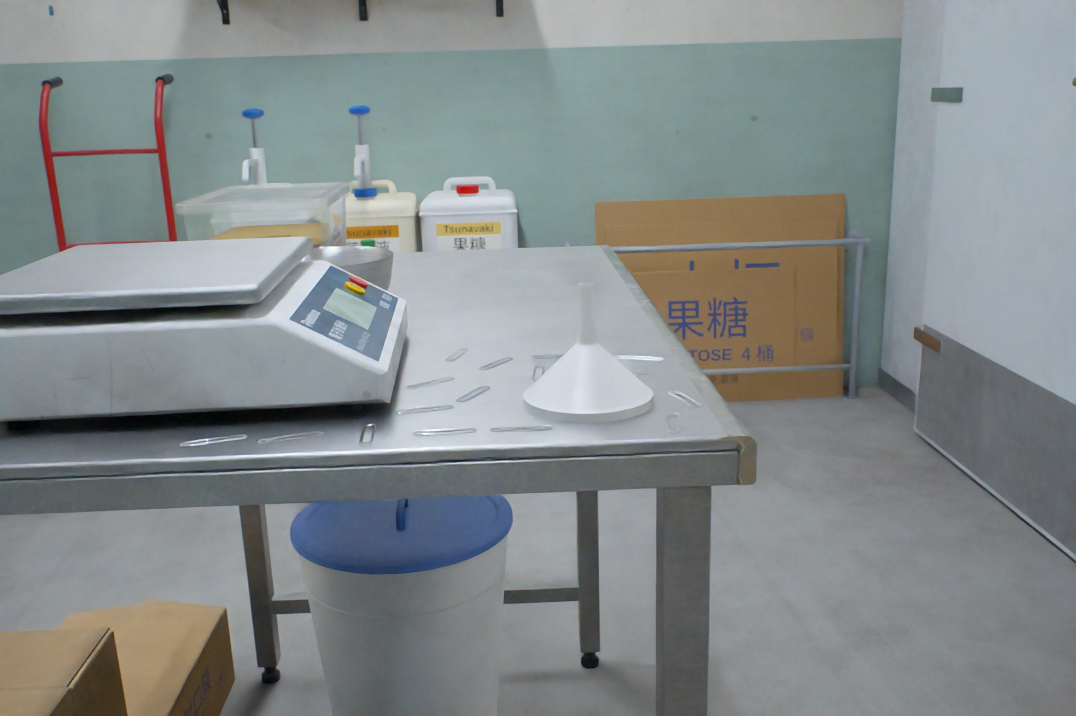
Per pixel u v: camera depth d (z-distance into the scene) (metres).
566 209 3.400
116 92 3.247
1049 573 2.198
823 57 3.299
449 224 3.066
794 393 3.473
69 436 0.798
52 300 0.777
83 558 2.416
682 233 3.395
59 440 0.790
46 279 0.841
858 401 3.433
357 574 1.400
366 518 1.557
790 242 3.293
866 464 2.862
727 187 3.400
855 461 2.887
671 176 3.384
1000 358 2.520
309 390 0.806
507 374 0.938
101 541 2.508
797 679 1.834
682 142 3.355
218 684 1.777
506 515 1.546
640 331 1.090
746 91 3.319
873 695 1.779
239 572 2.319
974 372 2.661
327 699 1.817
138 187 3.328
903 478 2.752
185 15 3.193
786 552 2.336
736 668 1.874
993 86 2.503
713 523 2.504
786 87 3.320
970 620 2.017
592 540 1.816
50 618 2.136
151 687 1.579
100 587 2.267
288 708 1.793
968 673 1.836
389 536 1.490
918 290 3.222
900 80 3.304
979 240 2.608
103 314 0.826
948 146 2.767
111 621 1.781
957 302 2.748
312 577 1.468
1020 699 1.754
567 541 2.428
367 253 1.272
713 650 1.937
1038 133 2.303
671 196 3.401
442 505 1.597
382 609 1.422
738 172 3.388
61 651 1.266
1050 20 2.235
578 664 1.904
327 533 1.507
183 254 0.959
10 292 0.786
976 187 2.613
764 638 1.974
